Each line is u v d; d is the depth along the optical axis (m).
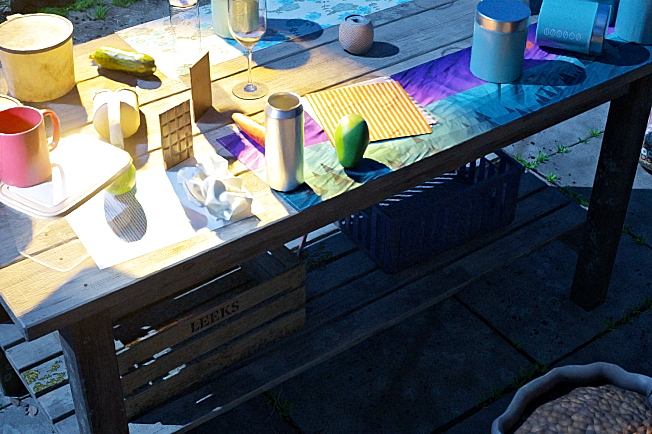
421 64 2.121
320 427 2.355
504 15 1.996
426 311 2.669
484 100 2.011
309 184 1.780
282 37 2.207
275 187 1.751
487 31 2.003
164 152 1.781
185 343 2.050
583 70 2.112
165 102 1.991
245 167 1.820
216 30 2.202
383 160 1.841
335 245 2.502
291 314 2.216
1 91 2.018
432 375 2.489
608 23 2.157
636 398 1.844
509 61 2.033
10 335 2.238
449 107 1.988
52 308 1.523
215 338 2.092
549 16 2.115
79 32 3.883
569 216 2.606
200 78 1.907
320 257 2.465
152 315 2.283
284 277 2.135
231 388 2.125
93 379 1.693
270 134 1.690
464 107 1.989
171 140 1.781
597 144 3.309
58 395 2.102
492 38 2.006
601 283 2.635
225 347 2.132
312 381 2.469
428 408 2.405
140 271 1.593
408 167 1.837
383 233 2.366
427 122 1.938
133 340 2.219
